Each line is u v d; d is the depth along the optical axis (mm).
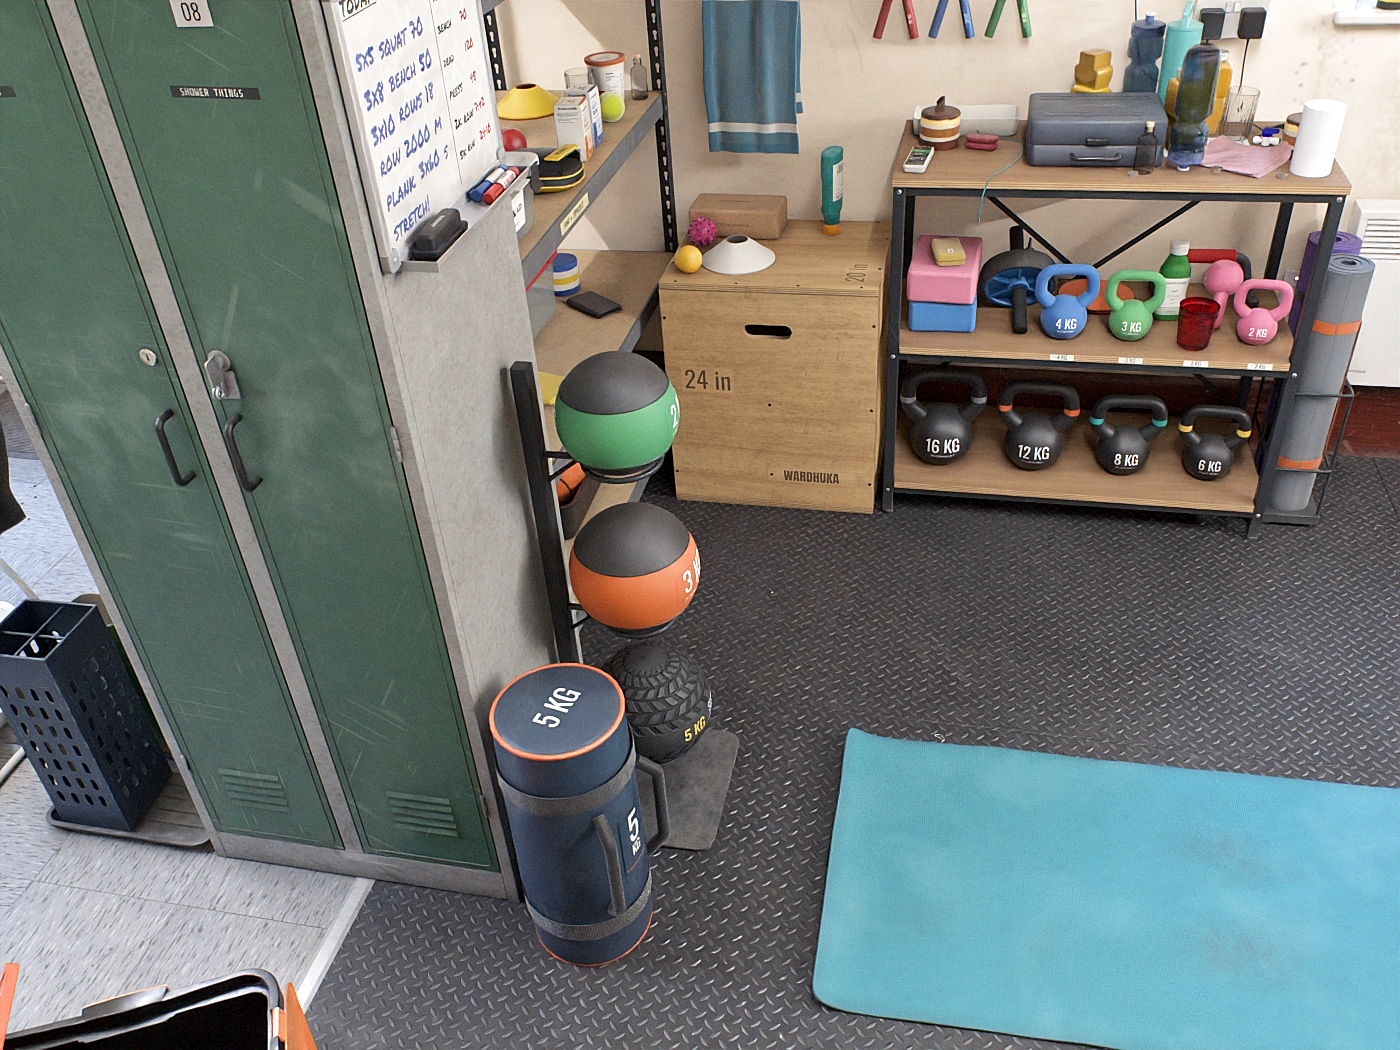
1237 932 1955
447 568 1688
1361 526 2832
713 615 2710
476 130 1646
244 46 1285
